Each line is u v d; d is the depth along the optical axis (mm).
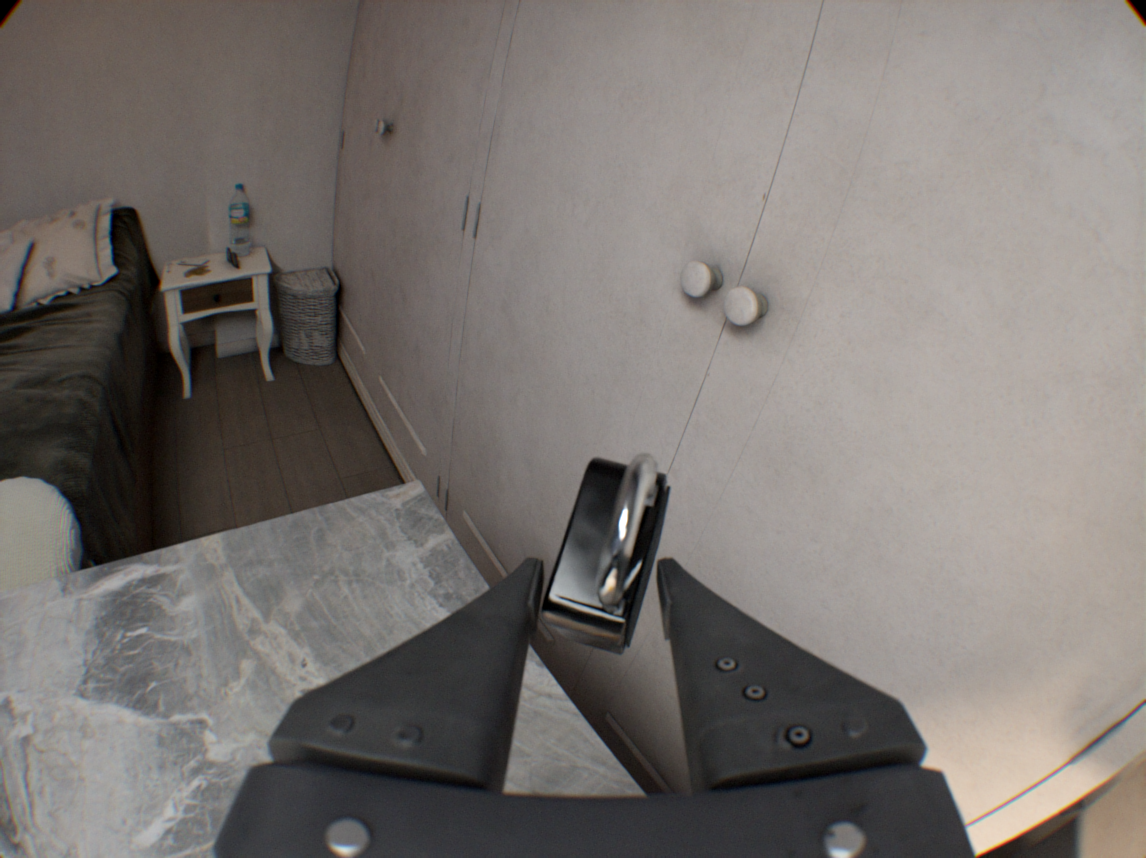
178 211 1727
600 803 60
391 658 99
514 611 120
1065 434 311
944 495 420
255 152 1685
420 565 522
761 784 70
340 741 74
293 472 1679
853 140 411
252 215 1841
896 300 425
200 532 1375
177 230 1773
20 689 254
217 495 1507
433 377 1372
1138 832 261
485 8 843
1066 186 258
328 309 2066
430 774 71
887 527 478
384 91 1362
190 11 1203
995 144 299
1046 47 217
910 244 398
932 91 327
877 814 51
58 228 1171
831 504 531
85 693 292
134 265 1445
